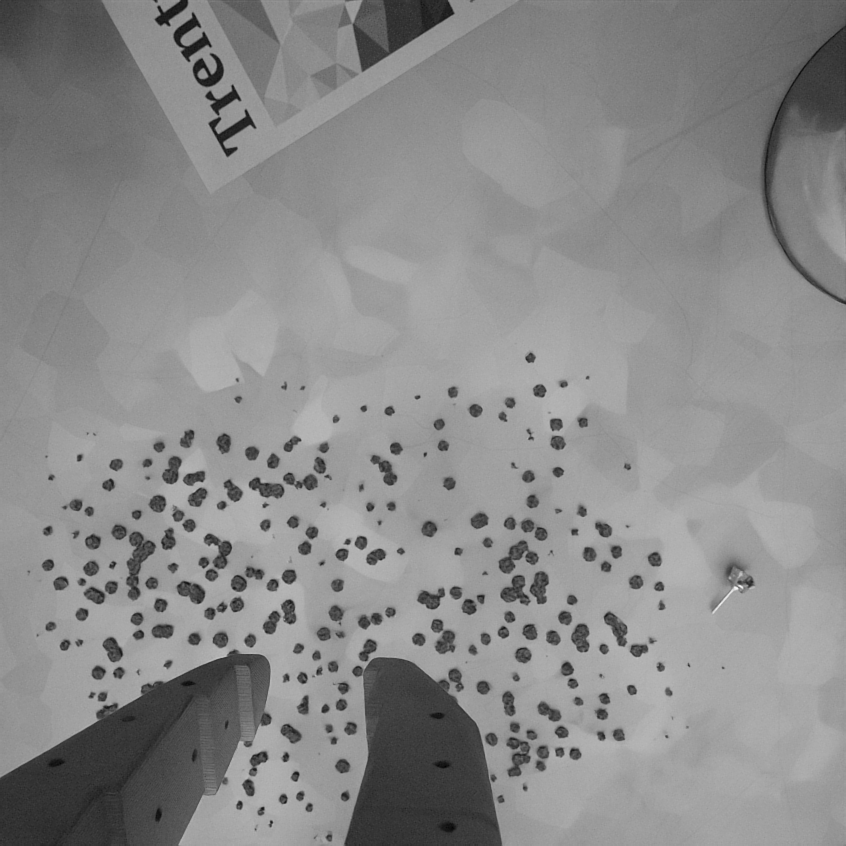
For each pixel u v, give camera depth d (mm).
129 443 212
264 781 232
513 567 208
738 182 181
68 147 196
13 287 206
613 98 180
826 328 187
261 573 217
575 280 190
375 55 183
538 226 188
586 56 179
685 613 206
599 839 224
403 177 189
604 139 183
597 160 184
